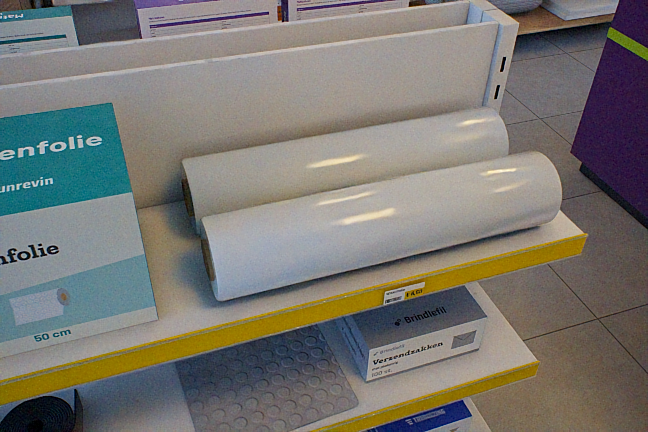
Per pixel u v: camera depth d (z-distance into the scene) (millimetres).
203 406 1046
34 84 811
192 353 804
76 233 684
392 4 1215
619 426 1884
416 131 962
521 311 2223
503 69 1046
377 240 822
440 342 1095
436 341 1088
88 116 792
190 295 836
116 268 731
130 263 733
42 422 972
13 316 721
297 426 1022
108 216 685
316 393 1071
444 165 971
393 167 942
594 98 2651
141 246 724
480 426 1373
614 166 2621
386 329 1070
